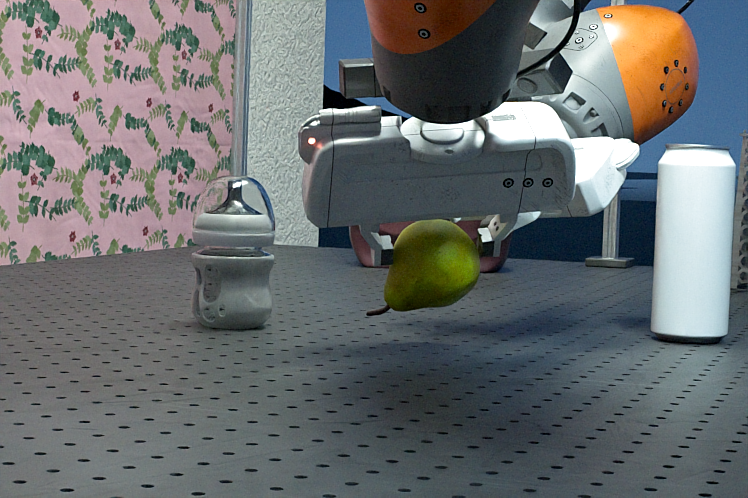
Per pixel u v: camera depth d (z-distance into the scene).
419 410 0.777
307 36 2.482
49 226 1.707
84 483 0.576
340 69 1.024
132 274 1.560
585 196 1.038
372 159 0.952
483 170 0.976
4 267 1.589
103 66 1.803
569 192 0.994
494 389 0.856
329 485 0.592
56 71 1.701
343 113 0.944
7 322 1.094
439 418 0.755
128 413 0.736
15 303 1.229
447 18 0.848
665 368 0.963
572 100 1.140
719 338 1.106
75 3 1.730
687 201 1.089
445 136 0.962
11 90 1.615
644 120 1.177
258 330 1.106
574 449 0.681
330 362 0.948
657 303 1.113
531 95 1.095
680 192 1.092
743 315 1.325
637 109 1.166
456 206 0.988
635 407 0.804
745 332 1.186
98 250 1.817
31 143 1.660
